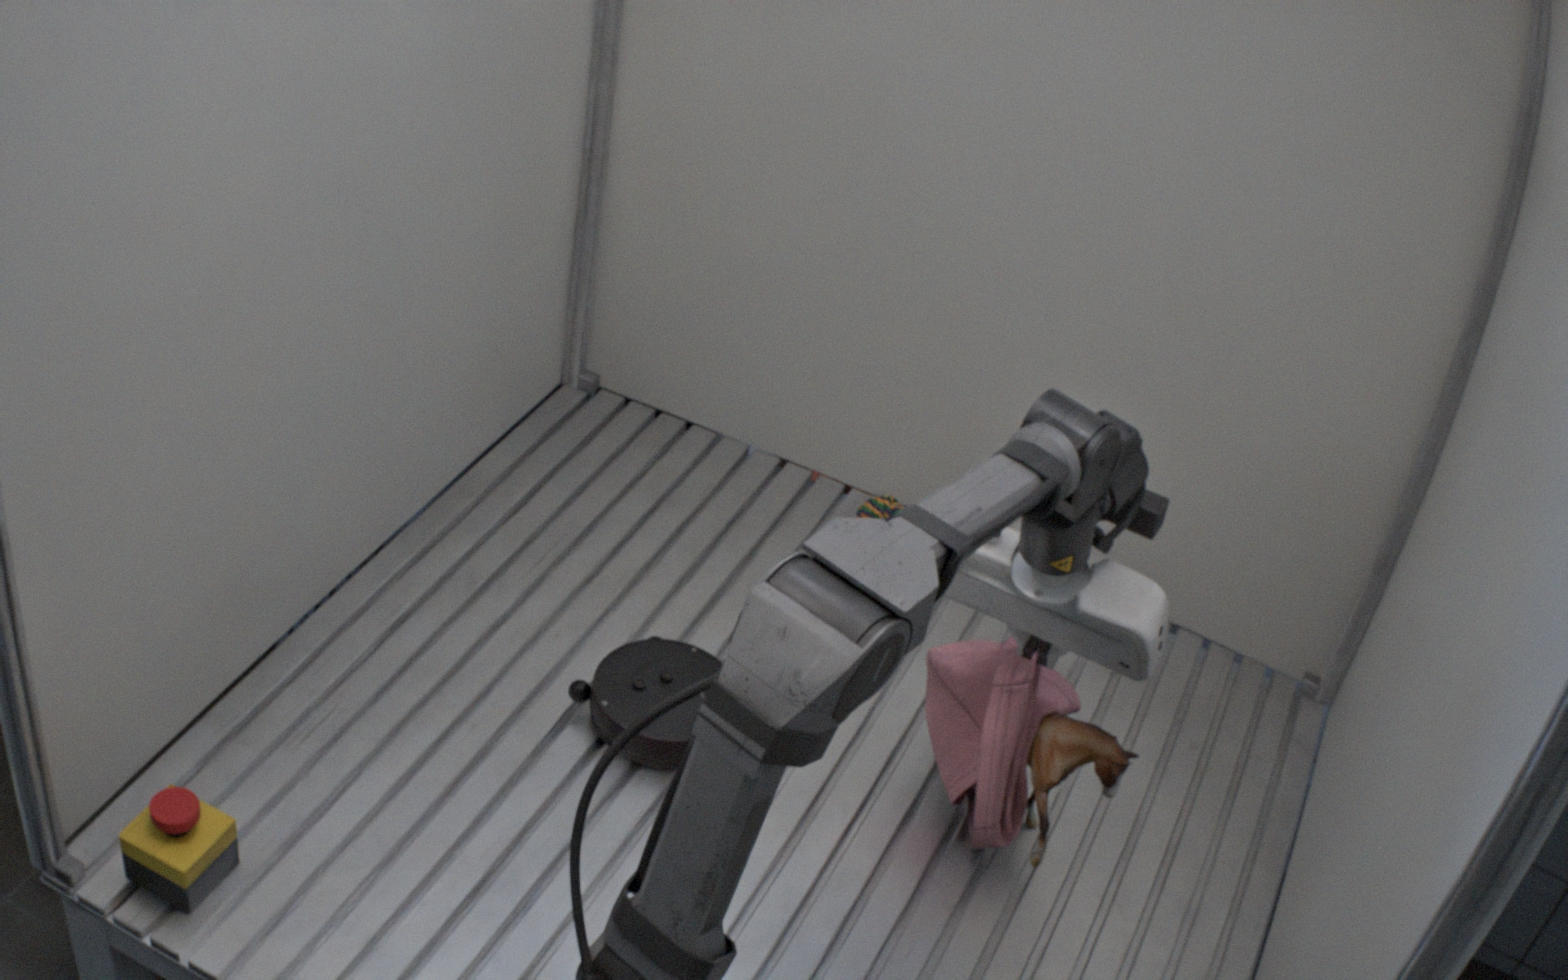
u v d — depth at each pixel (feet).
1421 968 2.224
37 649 3.987
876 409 5.632
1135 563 5.422
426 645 5.149
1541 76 3.522
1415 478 4.577
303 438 4.726
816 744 3.228
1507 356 3.584
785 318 5.610
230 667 4.885
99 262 3.593
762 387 5.828
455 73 4.597
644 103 5.384
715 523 5.655
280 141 4.004
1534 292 3.326
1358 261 4.358
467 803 4.657
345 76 4.124
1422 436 4.547
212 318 4.082
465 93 4.696
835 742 4.936
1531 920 7.664
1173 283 4.766
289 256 4.269
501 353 5.651
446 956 4.268
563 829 4.614
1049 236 4.908
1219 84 4.293
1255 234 4.512
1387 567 4.806
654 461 5.945
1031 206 4.881
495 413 5.808
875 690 3.264
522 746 4.832
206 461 4.330
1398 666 3.982
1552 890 7.483
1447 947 2.192
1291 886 4.418
